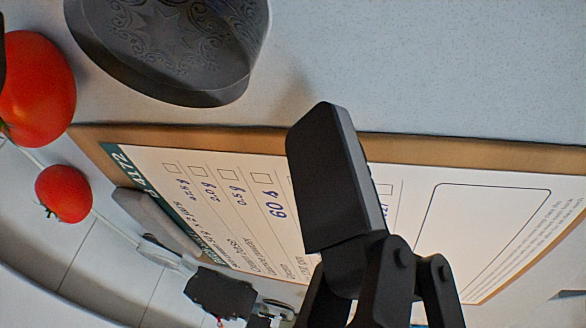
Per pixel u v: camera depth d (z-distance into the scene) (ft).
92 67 0.398
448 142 0.320
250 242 0.724
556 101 0.244
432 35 0.245
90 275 1.017
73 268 0.950
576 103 0.234
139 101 0.433
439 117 0.313
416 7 0.230
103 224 1.107
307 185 0.261
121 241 1.184
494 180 0.336
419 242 0.509
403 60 0.274
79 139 0.567
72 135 0.563
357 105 0.334
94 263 1.044
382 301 0.169
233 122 0.414
